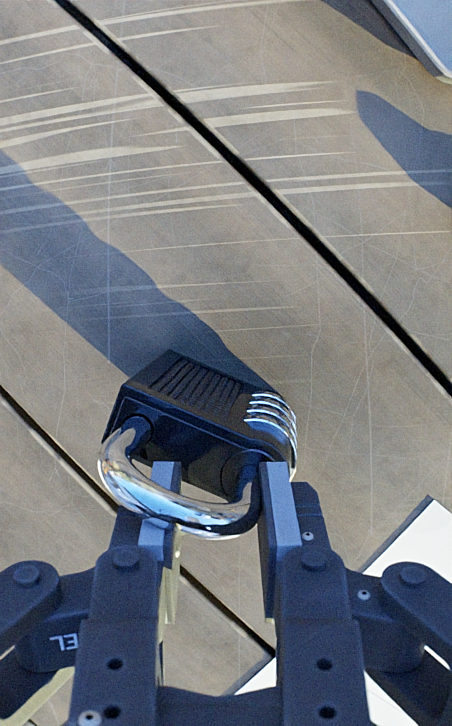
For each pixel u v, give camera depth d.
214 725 0.080
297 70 0.197
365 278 0.208
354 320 0.211
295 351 0.216
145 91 0.204
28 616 0.100
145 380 0.173
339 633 0.090
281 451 0.163
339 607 0.103
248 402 0.194
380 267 0.207
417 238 0.204
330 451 0.221
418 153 0.198
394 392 0.214
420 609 0.101
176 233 0.213
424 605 0.102
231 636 0.242
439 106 0.194
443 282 0.205
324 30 0.193
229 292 0.214
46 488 0.238
